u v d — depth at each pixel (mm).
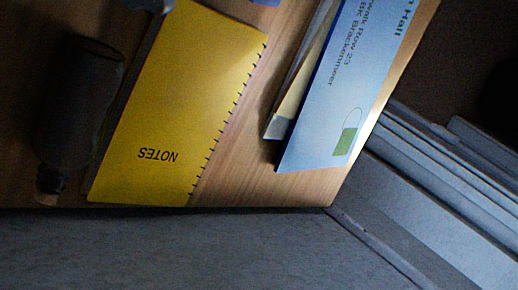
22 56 332
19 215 422
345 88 555
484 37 2517
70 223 445
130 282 418
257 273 517
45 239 412
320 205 681
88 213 470
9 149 364
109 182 425
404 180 1623
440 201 1627
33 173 388
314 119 551
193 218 550
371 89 586
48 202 377
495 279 1494
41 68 345
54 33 337
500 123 2842
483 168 1634
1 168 368
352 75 549
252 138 526
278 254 568
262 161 557
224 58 428
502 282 1484
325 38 497
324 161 607
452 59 2437
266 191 591
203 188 522
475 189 1541
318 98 535
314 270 575
